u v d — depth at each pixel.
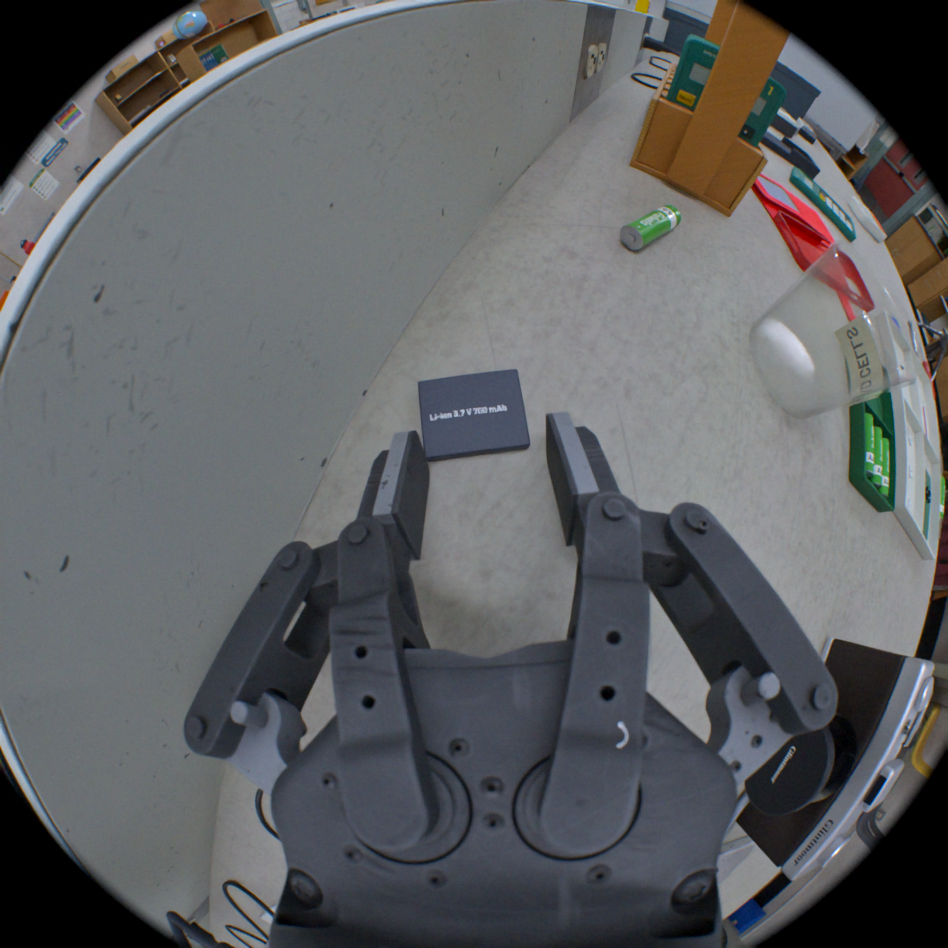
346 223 0.069
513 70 0.068
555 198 0.144
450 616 0.118
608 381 0.128
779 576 0.111
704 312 0.131
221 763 0.106
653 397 0.126
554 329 0.132
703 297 0.132
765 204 0.143
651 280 0.134
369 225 0.077
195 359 0.051
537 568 0.119
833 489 0.114
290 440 0.097
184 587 0.069
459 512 0.123
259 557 0.104
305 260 0.065
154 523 0.054
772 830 0.053
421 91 0.051
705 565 0.054
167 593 0.062
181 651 0.071
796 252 0.131
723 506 0.118
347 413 0.125
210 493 0.071
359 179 0.061
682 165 0.122
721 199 0.133
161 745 0.060
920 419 0.100
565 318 0.132
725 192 0.125
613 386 0.127
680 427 0.124
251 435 0.079
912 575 0.095
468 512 0.123
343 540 0.074
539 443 0.125
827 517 0.112
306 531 0.125
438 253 0.124
